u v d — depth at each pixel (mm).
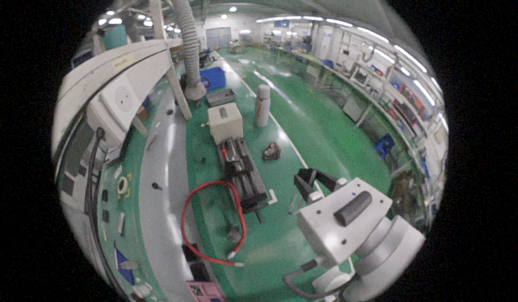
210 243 292
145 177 421
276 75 3094
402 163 1162
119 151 438
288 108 2030
